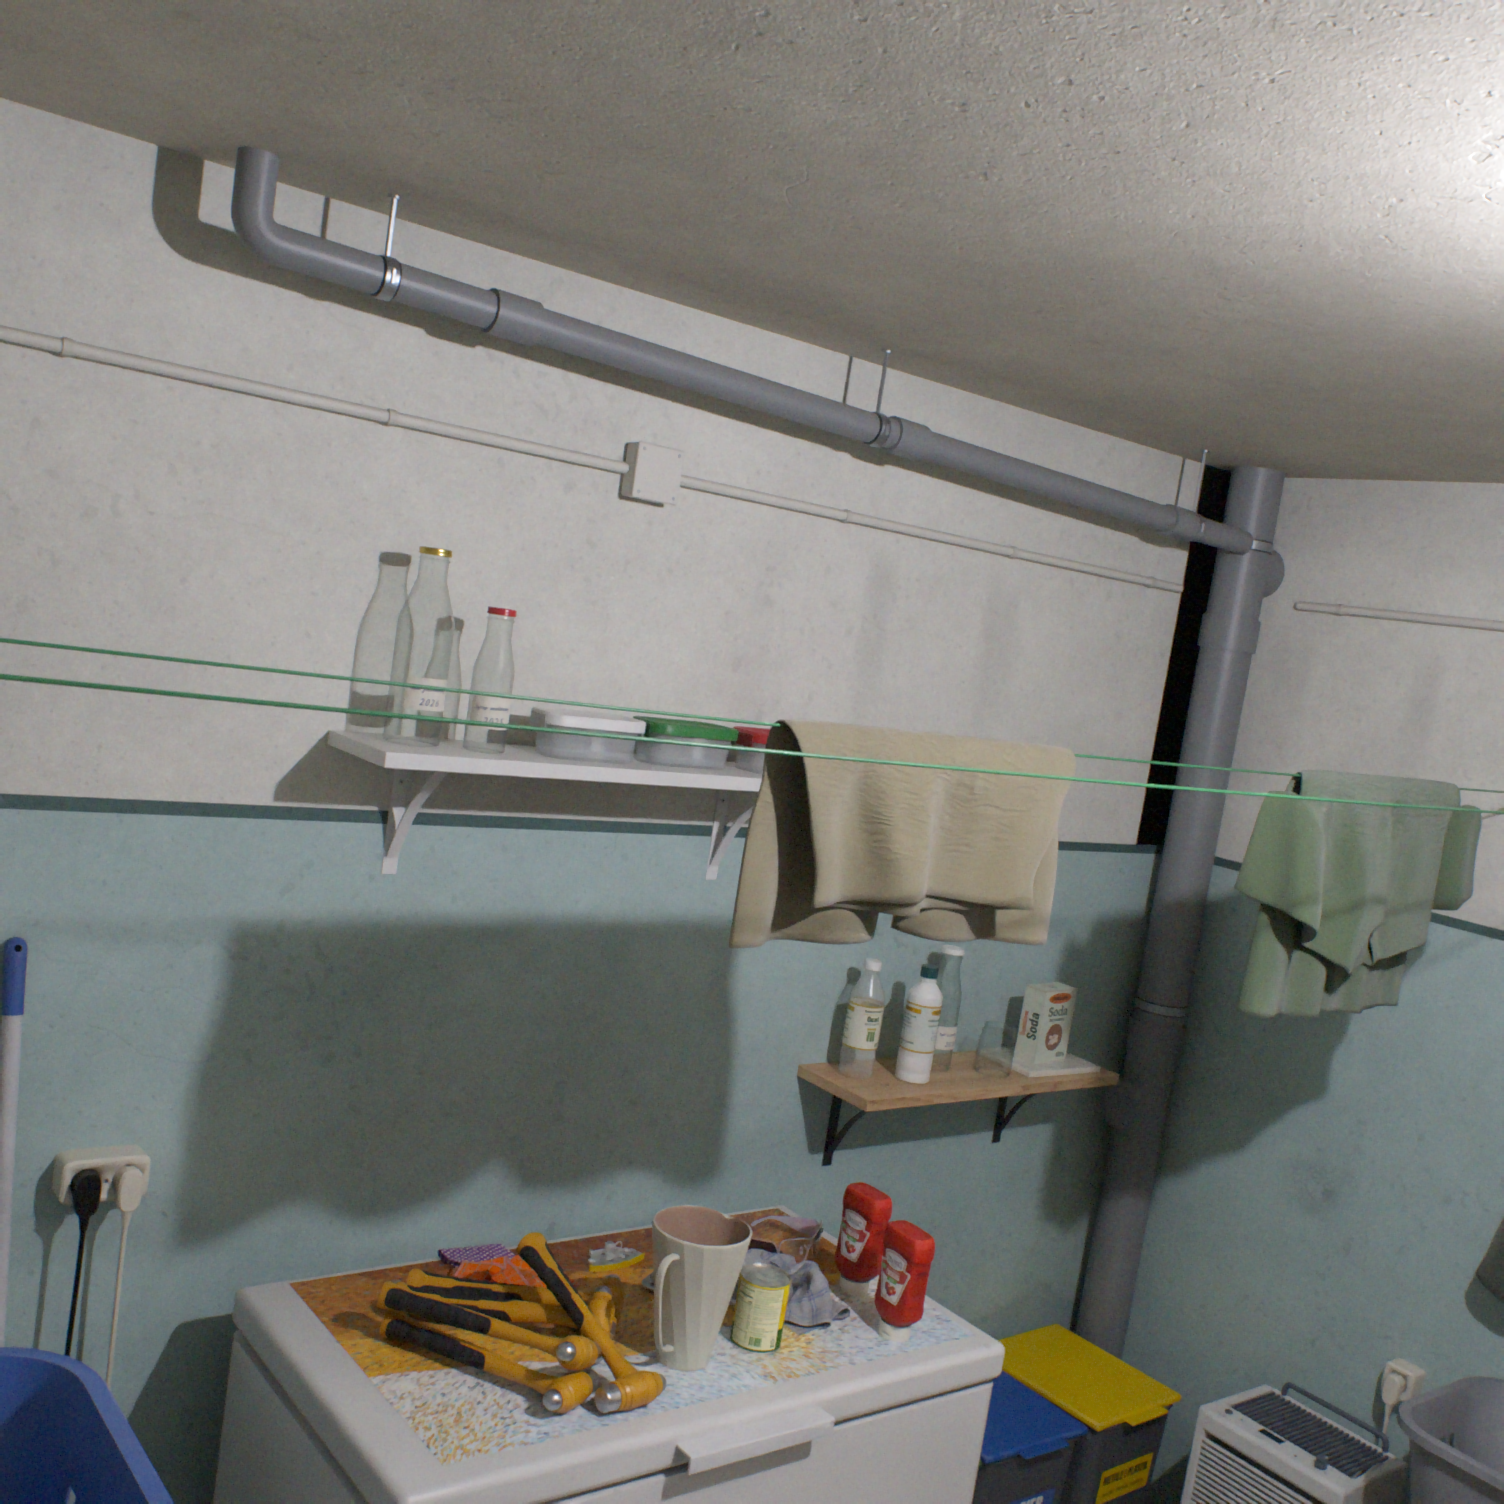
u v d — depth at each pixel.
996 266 1.885
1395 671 3.087
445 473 2.242
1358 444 2.754
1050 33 1.160
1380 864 2.434
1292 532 3.289
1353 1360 3.074
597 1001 2.570
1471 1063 2.922
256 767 2.146
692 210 1.843
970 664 2.970
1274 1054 3.251
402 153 1.788
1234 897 3.349
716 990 2.723
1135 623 3.249
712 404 2.504
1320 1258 3.142
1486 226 1.450
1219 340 2.099
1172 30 1.121
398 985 2.339
